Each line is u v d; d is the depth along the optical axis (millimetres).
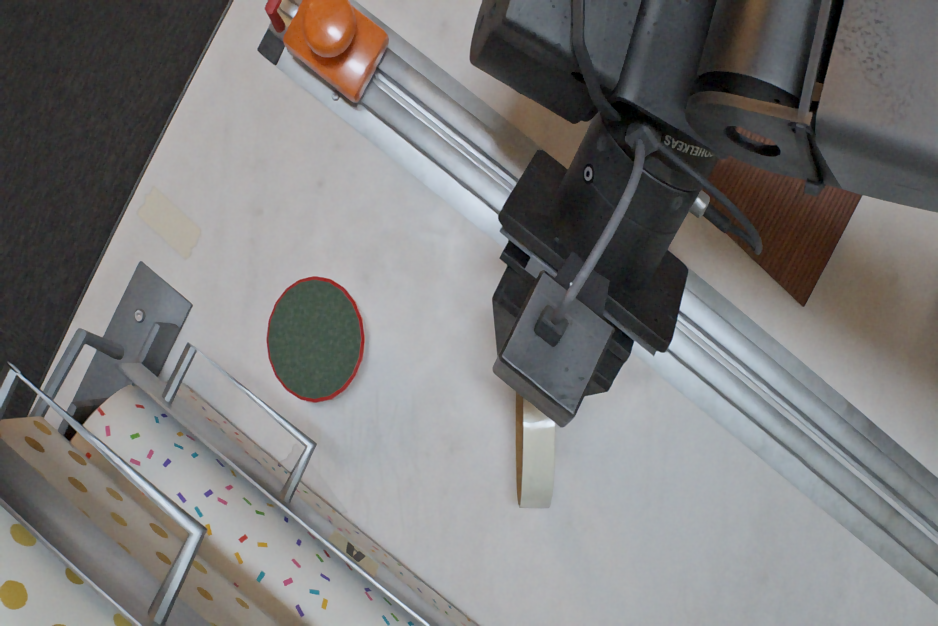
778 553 604
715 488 606
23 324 1519
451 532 605
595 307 432
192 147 613
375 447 607
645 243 445
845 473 589
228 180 612
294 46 580
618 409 607
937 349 608
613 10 385
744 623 603
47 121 1531
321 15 548
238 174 612
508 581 604
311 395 569
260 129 613
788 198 609
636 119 421
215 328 609
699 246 611
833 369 608
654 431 607
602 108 400
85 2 1537
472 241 611
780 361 606
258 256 611
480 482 606
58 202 1526
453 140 613
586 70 382
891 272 610
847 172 326
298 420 607
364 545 565
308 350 570
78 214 1525
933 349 608
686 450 606
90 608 291
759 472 606
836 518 604
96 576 289
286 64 613
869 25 306
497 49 399
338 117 613
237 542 459
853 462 602
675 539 605
